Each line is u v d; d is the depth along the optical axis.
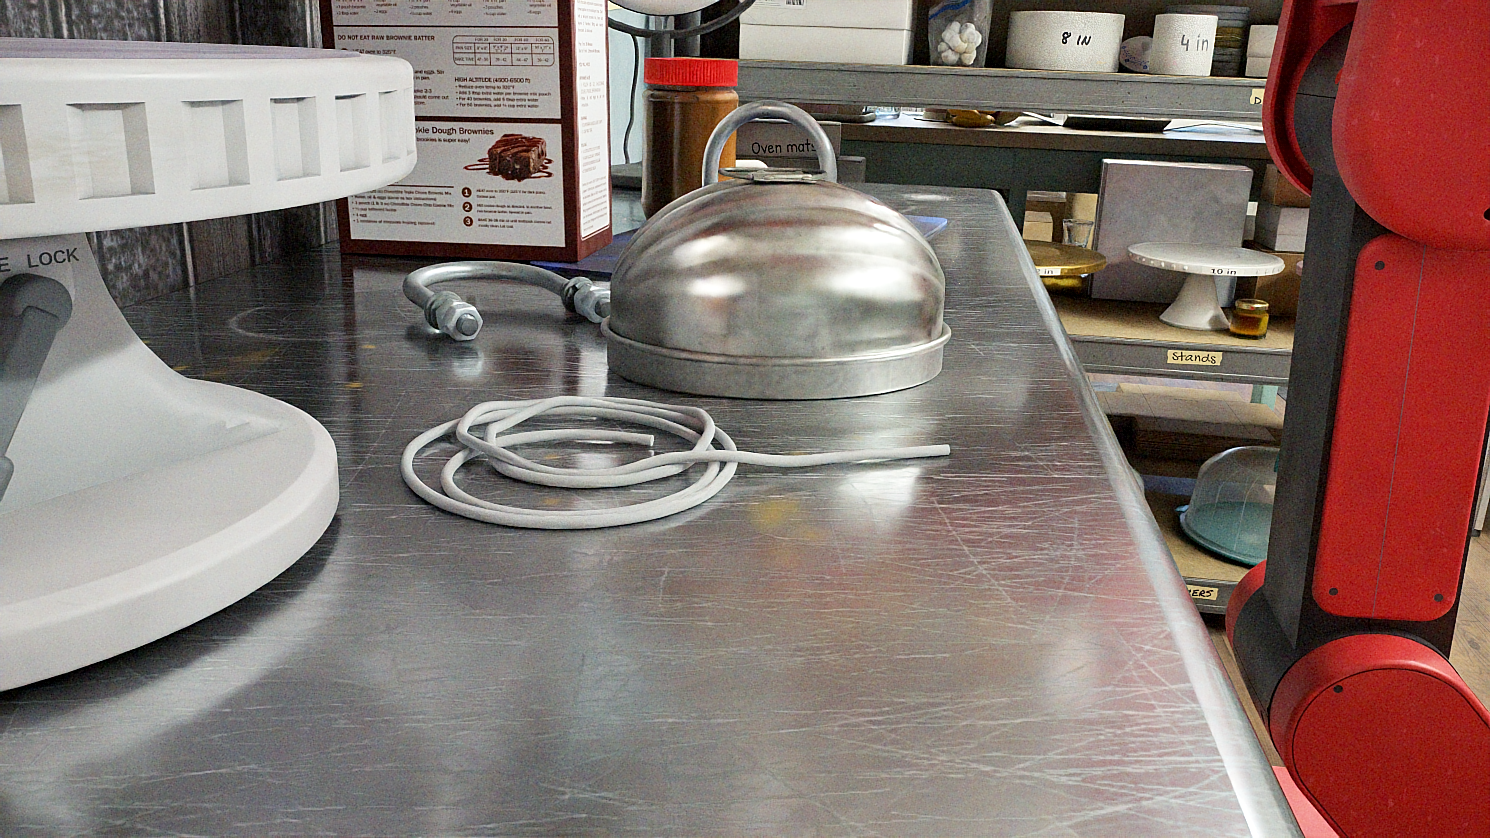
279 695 0.306
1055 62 2.038
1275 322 2.259
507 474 0.462
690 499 0.437
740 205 0.584
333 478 0.404
